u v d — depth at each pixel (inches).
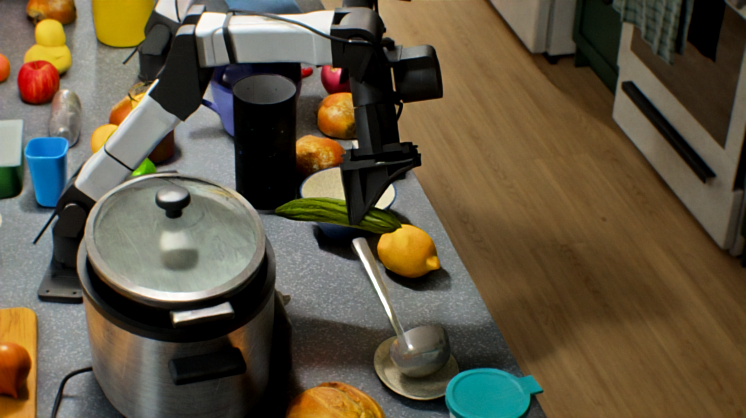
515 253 145.21
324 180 84.00
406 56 69.66
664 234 148.79
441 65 182.48
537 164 160.97
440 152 162.97
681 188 150.60
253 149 82.35
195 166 89.44
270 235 82.73
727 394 126.29
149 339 63.29
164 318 63.27
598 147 164.61
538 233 148.54
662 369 129.21
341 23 69.68
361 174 70.41
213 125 94.11
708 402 125.29
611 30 168.41
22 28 106.68
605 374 128.44
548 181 157.76
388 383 70.48
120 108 91.60
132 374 65.22
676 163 151.10
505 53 185.88
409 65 69.63
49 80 95.35
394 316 74.56
